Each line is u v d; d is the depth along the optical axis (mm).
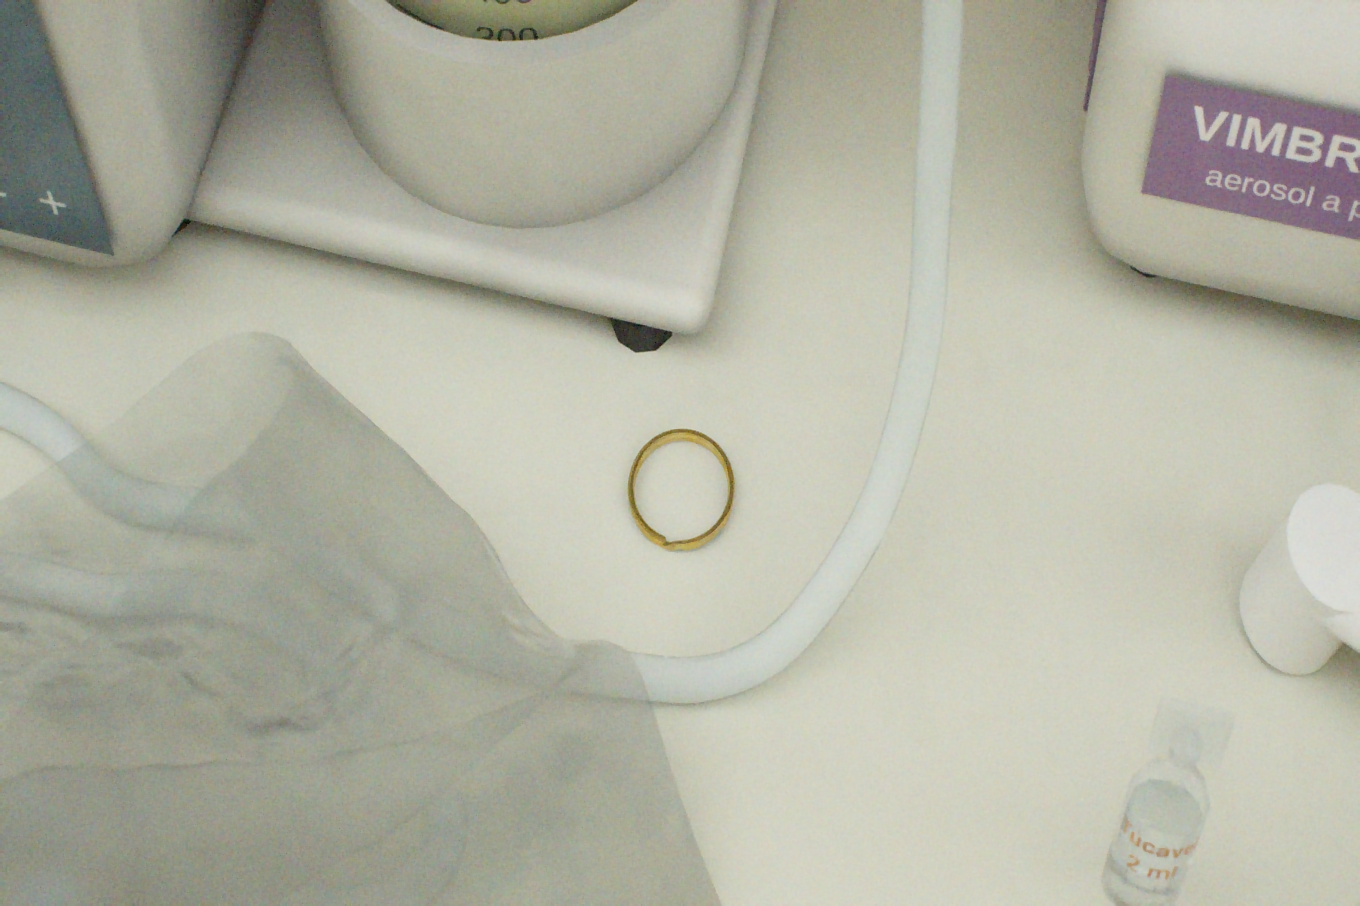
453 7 492
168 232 525
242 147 540
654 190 531
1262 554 483
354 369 533
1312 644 475
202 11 516
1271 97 466
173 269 548
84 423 527
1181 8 464
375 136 527
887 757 481
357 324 539
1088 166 515
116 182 500
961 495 513
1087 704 486
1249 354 530
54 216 507
